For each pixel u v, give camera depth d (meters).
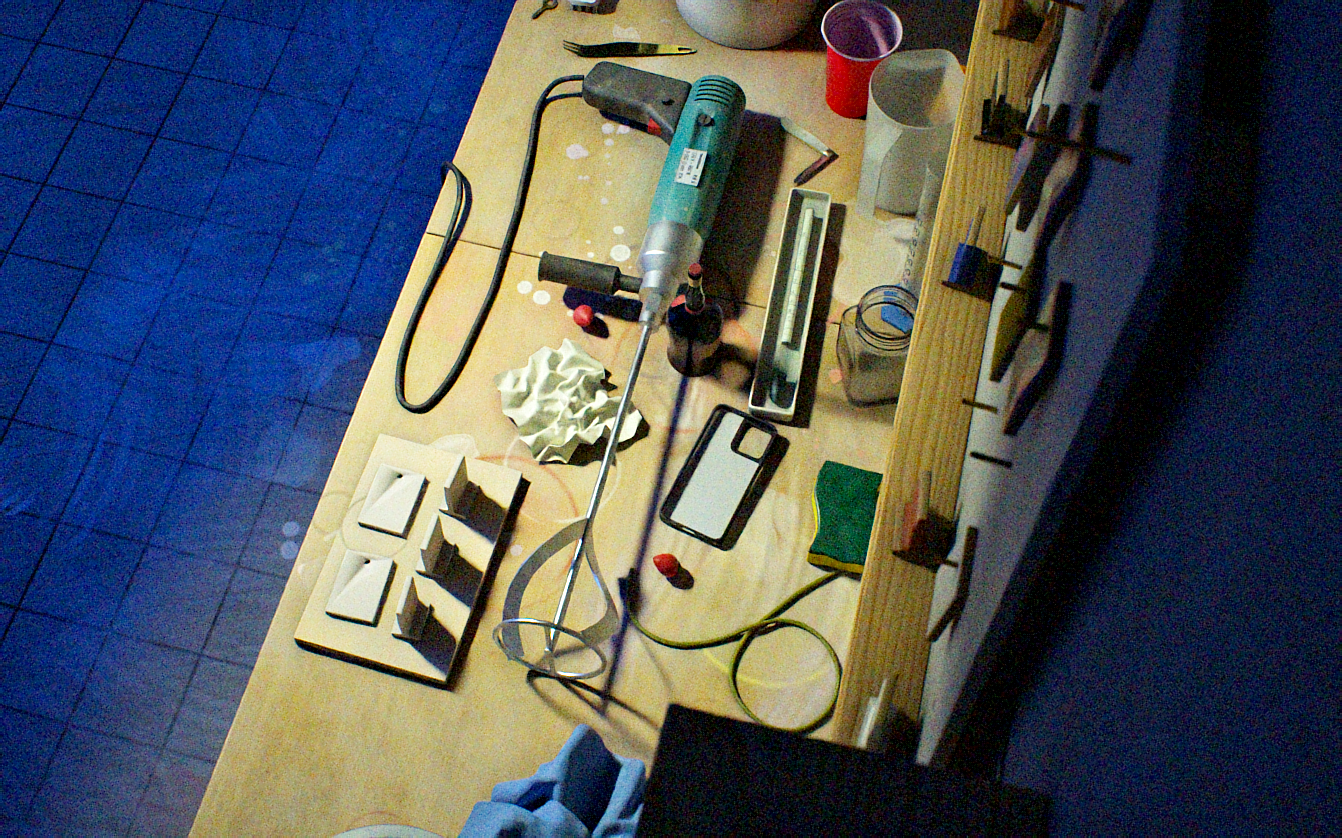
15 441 2.822
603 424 1.800
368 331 2.950
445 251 1.930
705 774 0.769
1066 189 0.873
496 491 1.771
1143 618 0.648
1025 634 0.936
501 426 1.825
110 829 2.498
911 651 1.227
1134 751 0.611
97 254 3.019
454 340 1.878
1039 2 1.552
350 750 1.638
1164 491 0.662
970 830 0.759
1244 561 0.512
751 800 0.763
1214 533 0.560
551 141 2.023
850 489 1.768
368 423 1.822
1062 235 0.931
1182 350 0.689
